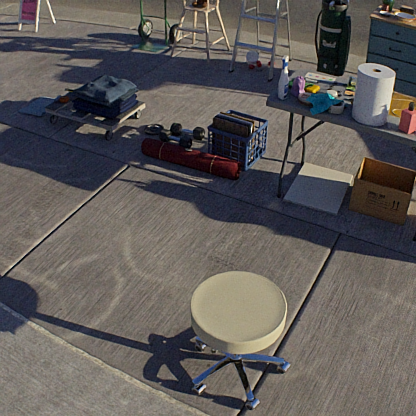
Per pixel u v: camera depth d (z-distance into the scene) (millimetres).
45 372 2381
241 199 3554
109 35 6257
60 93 4895
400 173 3444
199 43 5965
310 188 3615
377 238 3224
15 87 5057
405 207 3236
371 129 2873
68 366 2422
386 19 4273
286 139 4189
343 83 3350
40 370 2388
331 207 3444
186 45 5909
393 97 3207
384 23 4300
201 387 2301
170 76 5175
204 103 4685
